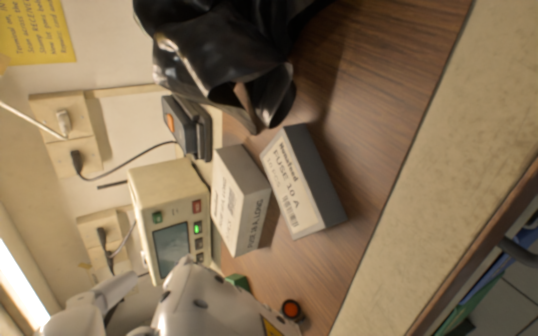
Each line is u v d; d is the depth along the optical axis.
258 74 0.194
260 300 0.442
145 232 0.504
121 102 0.620
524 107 0.121
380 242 0.207
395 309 0.209
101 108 0.608
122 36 0.556
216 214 0.410
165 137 0.712
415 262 0.185
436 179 0.161
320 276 0.282
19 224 0.659
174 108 0.487
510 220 0.151
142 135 0.682
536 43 0.113
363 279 0.232
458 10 0.132
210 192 0.543
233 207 0.343
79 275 0.816
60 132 0.568
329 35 0.202
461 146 0.145
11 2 0.459
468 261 0.157
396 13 0.157
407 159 0.173
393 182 0.184
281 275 0.358
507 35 0.120
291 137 0.237
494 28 0.123
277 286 0.376
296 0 0.184
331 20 0.197
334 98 0.211
